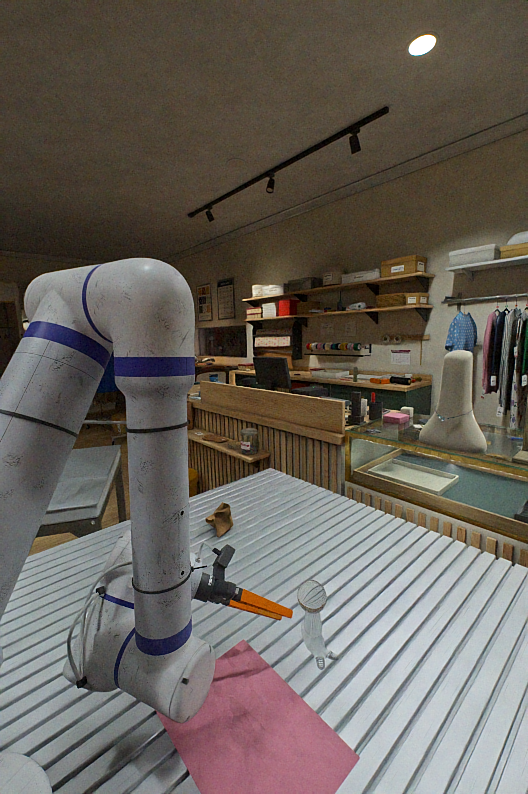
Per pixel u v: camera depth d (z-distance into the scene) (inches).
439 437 52.22
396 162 128.99
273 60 79.28
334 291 162.16
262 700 25.24
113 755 22.18
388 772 20.92
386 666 27.62
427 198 126.92
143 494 19.18
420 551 41.72
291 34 72.54
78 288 19.03
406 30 72.40
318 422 68.37
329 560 40.56
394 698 25.45
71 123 100.12
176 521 19.86
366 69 82.83
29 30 69.81
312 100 93.29
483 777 20.55
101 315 18.60
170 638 20.23
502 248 104.08
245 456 77.00
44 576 39.25
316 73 83.64
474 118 103.40
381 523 48.05
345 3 66.06
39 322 19.17
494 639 30.18
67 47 74.13
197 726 23.68
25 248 232.64
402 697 25.17
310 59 79.31
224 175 135.36
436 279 128.14
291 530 47.12
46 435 17.83
